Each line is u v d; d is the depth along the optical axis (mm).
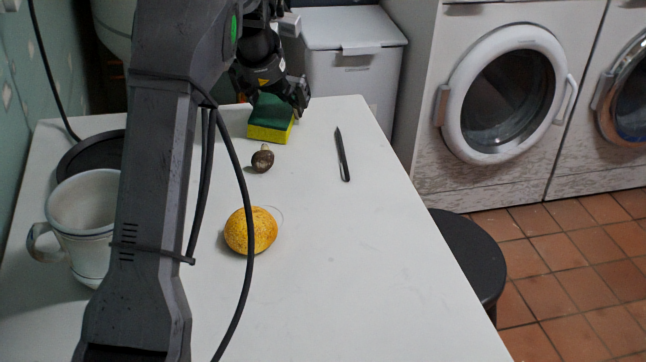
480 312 713
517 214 2089
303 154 944
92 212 708
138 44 462
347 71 1684
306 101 947
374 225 822
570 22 1724
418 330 683
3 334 633
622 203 2192
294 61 1802
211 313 678
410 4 1679
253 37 818
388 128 1843
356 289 726
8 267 707
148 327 436
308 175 901
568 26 1730
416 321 694
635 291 1835
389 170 929
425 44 1604
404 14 1728
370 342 664
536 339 1654
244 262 746
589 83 1880
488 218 2058
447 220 1312
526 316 1718
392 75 1737
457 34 1632
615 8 1745
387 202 865
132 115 450
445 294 731
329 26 1715
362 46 1626
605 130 1969
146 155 447
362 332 675
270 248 770
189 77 450
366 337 669
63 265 717
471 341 677
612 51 1834
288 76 923
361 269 753
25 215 780
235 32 536
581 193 2175
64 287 690
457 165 1907
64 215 671
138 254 440
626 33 1811
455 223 1306
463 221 1313
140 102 450
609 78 1852
